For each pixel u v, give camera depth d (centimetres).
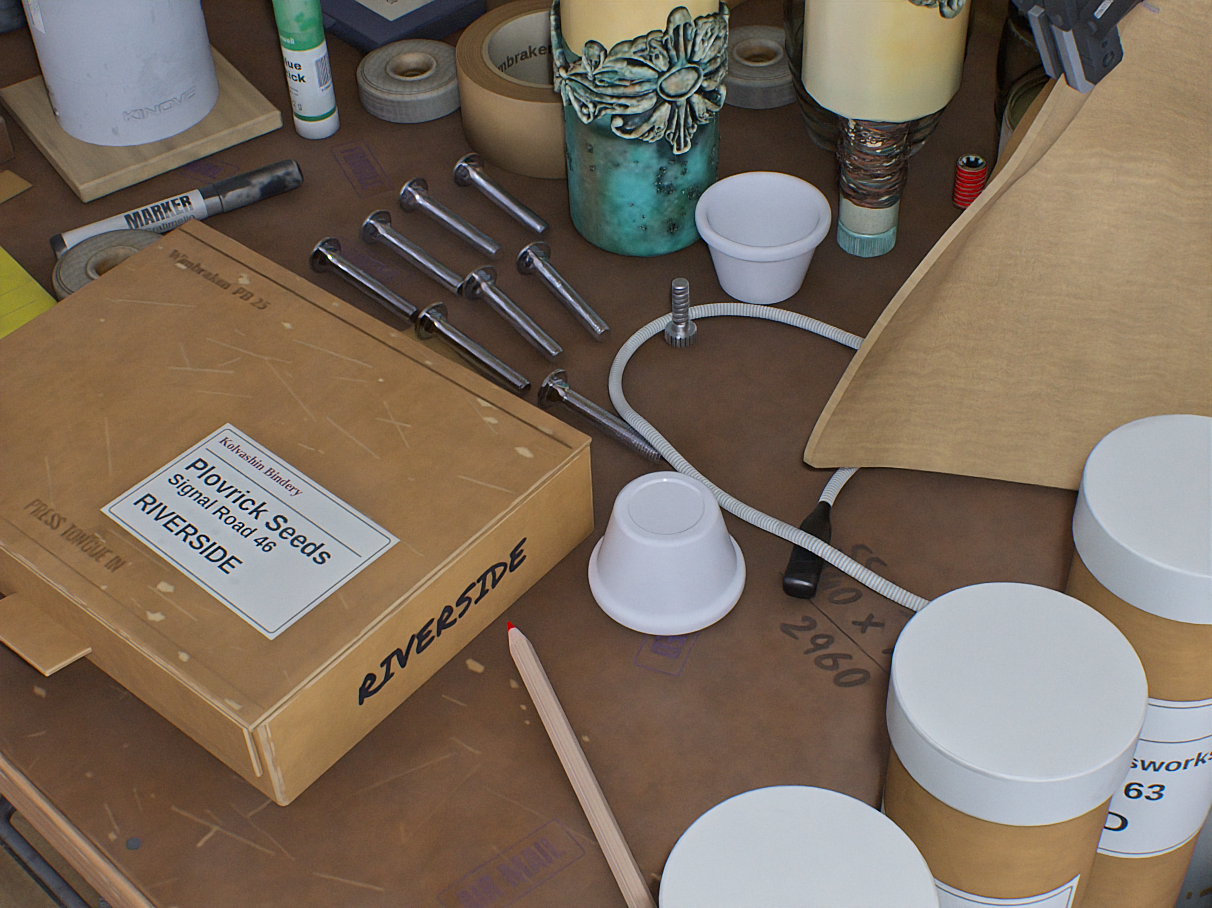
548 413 82.4
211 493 71.4
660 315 87.3
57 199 95.9
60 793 68.0
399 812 66.8
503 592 73.0
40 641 69.9
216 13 109.5
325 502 70.8
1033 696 49.5
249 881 64.9
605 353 85.4
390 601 67.1
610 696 70.5
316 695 65.4
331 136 99.4
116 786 68.1
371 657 67.2
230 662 65.2
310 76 96.4
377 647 67.2
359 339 78.1
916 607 71.9
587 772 66.8
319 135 99.0
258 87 103.3
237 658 65.3
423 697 70.7
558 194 94.8
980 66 102.4
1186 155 77.2
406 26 104.3
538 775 67.9
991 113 98.9
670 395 83.1
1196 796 61.3
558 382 81.8
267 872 65.1
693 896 45.3
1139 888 64.8
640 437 79.6
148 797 67.7
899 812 52.7
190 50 96.1
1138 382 77.1
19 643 69.6
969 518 76.8
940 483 78.4
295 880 64.9
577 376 84.2
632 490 72.5
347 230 93.1
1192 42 79.7
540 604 74.0
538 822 66.3
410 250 89.8
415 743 69.1
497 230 92.7
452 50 102.0
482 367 83.8
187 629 66.4
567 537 75.2
